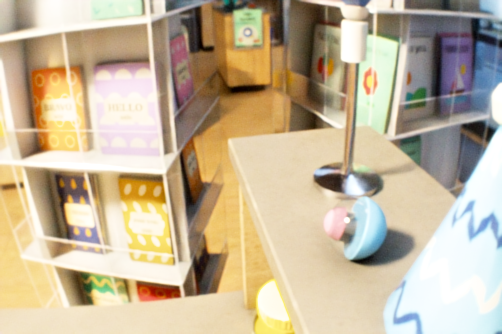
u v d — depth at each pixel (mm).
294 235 338
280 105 4209
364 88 754
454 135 905
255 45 4421
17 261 2002
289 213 368
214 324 596
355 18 337
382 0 641
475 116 808
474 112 832
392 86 693
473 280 189
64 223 779
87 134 686
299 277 291
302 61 914
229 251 2116
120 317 605
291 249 321
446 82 791
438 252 211
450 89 802
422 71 762
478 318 189
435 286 206
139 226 743
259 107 4169
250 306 621
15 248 2107
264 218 362
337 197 387
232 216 2412
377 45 703
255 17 4288
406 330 219
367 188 388
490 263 184
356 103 374
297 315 260
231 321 601
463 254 194
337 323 248
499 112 173
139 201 725
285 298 291
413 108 778
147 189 714
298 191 402
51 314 599
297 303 267
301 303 267
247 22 4296
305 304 266
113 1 568
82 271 853
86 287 865
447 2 714
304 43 898
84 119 672
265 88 4787
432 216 350
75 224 775
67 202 760
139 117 647
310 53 914
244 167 453
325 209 371
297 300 270
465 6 730
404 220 348
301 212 369
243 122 3796
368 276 287
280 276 301
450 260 200
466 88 823
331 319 251
